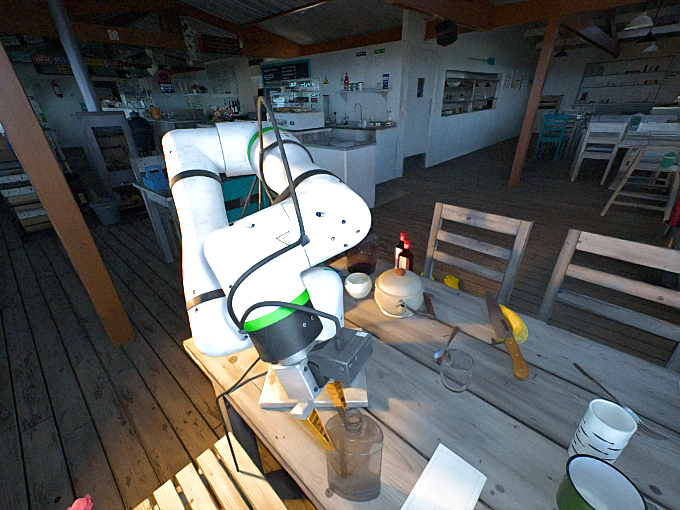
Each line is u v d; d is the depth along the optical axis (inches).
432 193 184.23
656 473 21.24
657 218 139.04
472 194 180.19
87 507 20.59
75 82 400.08
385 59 193.60
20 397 63.35
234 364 30.40
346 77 212.60
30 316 87.15
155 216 105.08
